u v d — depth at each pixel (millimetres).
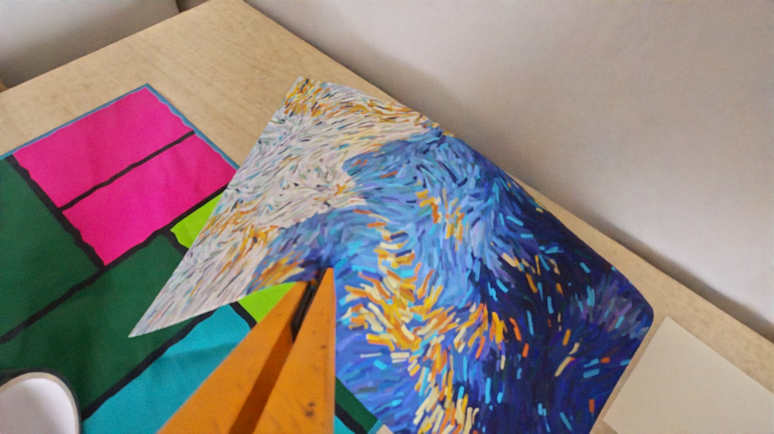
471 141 312
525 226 216
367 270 157
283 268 135
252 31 348
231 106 298
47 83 300
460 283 190
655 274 242
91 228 237
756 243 215
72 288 217
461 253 191
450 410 176
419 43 286
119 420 185
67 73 307
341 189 190
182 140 277
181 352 203
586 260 216
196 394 81
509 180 227
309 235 153
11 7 369
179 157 269
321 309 113
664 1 176
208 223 237
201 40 338
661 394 205
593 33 204
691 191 221
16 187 249
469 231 196
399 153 215
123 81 306
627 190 247
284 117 290
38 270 221
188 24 348
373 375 153
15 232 233
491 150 304
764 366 216
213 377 86
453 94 294
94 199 248
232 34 344
